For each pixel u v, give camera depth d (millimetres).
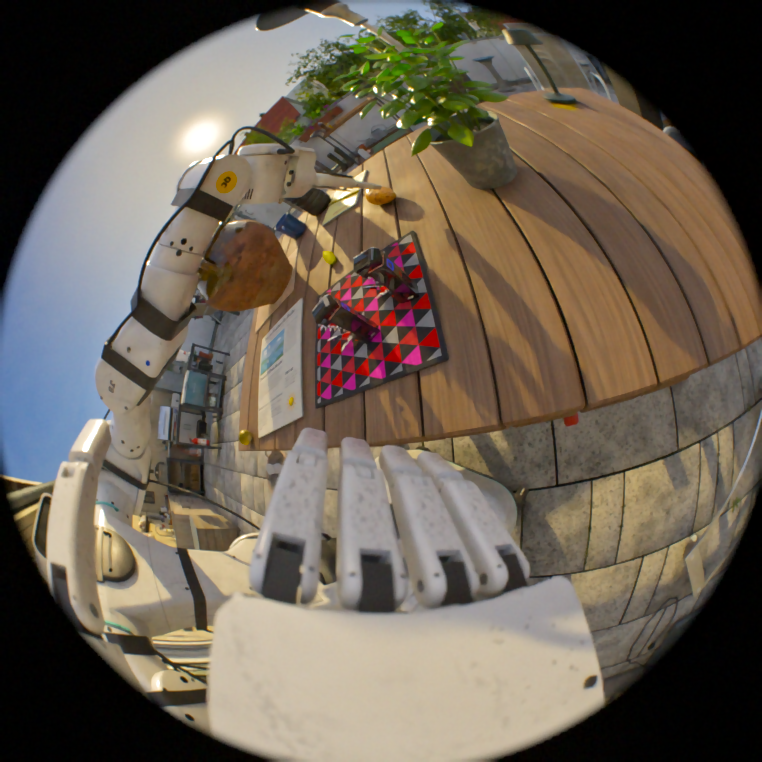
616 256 165
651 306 135
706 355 73
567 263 214
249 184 200
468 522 69
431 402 310
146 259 132
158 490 3480
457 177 348
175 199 157
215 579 218
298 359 533
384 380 362
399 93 168
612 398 169
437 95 158
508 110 268
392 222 438
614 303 172
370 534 54
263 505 2046
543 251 236
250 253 519
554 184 219
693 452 286
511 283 264
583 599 435
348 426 397
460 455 1001
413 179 431
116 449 213
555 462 767
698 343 82
